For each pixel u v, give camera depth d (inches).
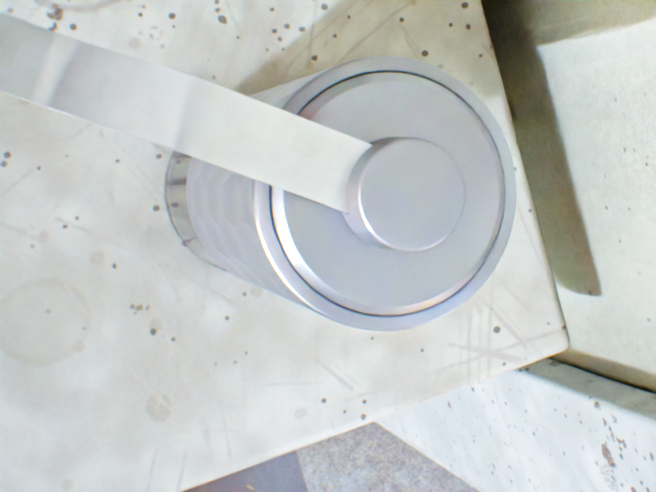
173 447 13.78
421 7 14.84
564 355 18.27
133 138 13.63
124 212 13.59
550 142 16.57
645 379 15.92
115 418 13.55
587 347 17.39
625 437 15.35
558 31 15.39
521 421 18.83
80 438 13.41
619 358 16.49
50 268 13.30
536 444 18.50
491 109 15.17
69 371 13.37
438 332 14.92
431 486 52.15
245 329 14.07
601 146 15.20
